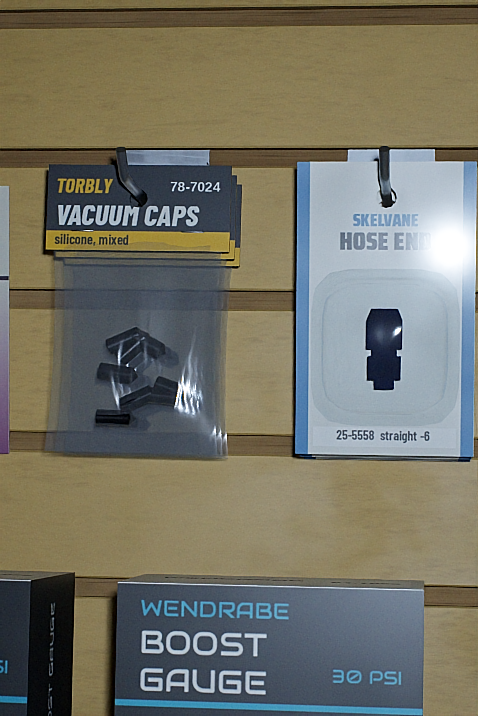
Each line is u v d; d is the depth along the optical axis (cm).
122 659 73.1
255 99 91.5
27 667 73.2
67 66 92.7
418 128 90.4
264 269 90.7
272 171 91.1
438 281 81.7
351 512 89.2
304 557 89.3
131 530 90.4
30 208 92.3
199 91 91.8
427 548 88.7
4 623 73.5
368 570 88.9
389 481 89.2
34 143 92.6
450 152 91.4
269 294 91.9
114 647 90.0
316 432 82.7
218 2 92.1
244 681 72.5
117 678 73.1
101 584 91.6
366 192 81.9
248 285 90.7
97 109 92.3
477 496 88.6
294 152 92.3
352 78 91.0
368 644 72.1
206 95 91.8
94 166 84.0
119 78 92.3
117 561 90.3
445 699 88.0
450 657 88.1
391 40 90.9
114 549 90.4
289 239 90.7
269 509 89.7
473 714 87.8
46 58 92.9
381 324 80.1
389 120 90.6
